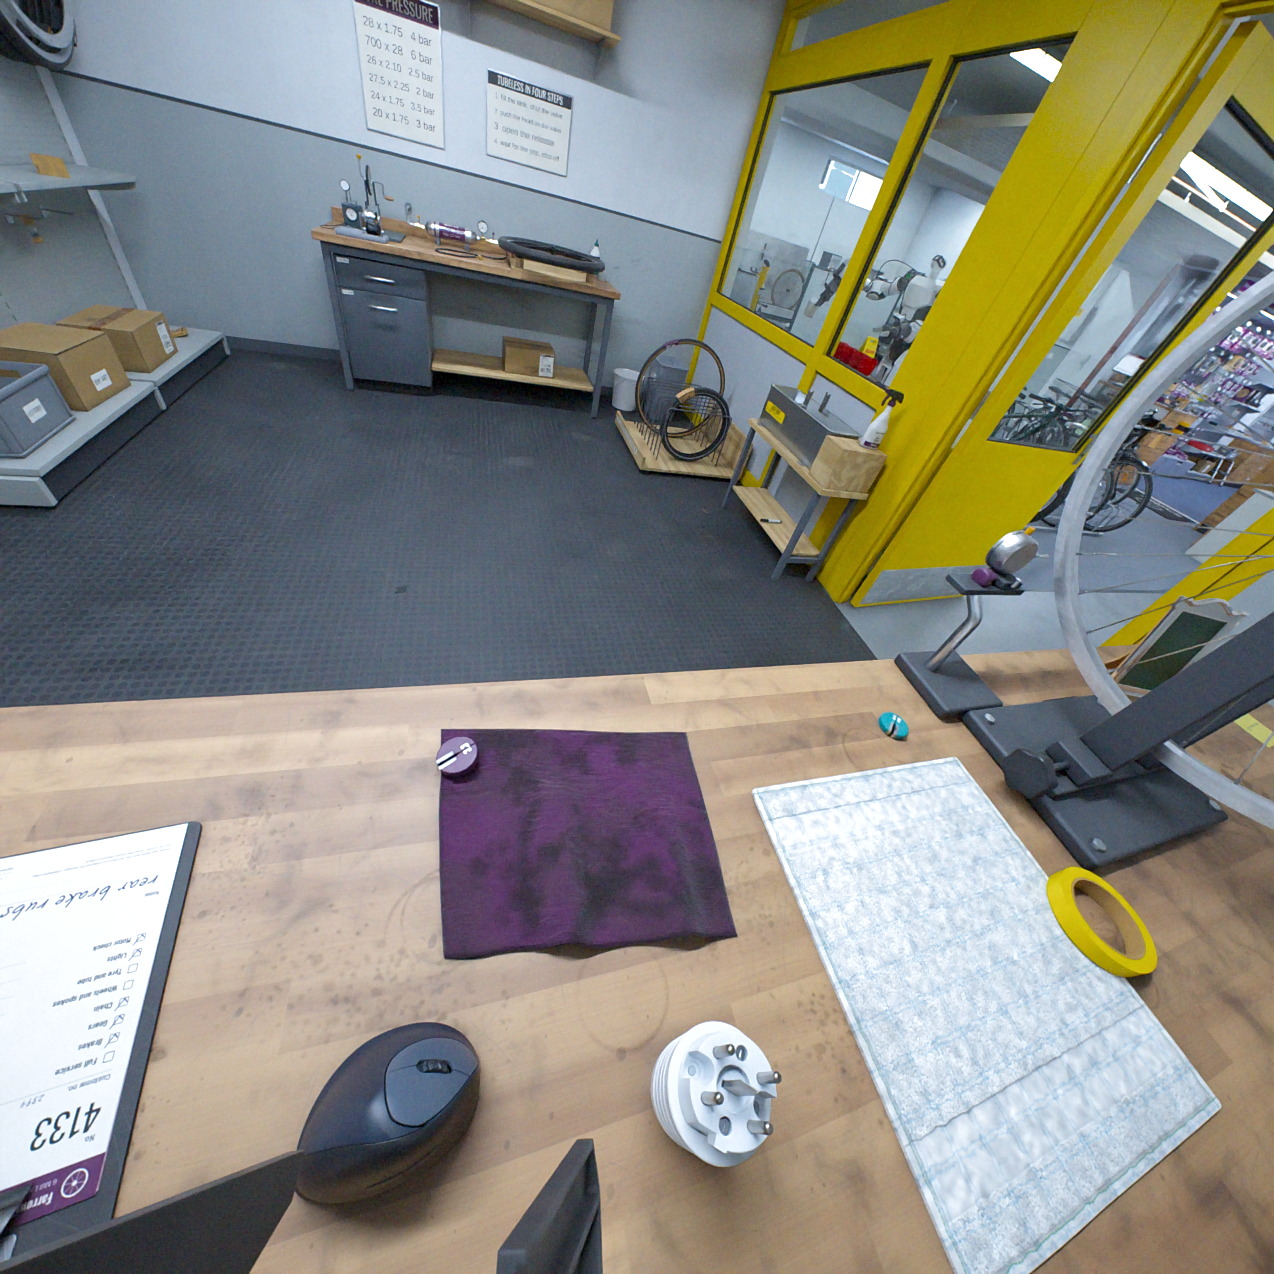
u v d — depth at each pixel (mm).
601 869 405
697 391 2924
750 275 5471
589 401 3879
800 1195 287
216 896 330
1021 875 488
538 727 497
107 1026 269
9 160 1955
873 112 3820
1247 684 449
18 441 1647
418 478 2459
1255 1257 307
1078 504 628
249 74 2351
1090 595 3366
